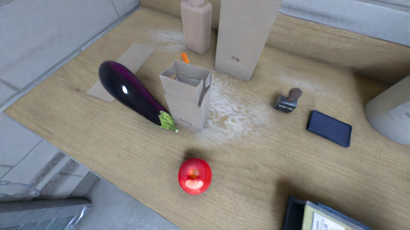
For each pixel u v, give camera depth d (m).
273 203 0.348
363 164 0.392
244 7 0.343
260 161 0.394
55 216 0.753
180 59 0.577
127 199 0.989
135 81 0.373
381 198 0.355
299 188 0.364
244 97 0.493
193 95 0.273
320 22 0.503
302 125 0.445
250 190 0.361
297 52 0.585
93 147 0.409
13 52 0.455
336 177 0.377
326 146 0.415
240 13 0.356
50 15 0.495
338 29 0.477
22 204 0.629
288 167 0.387
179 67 0.316
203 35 0.511
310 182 0.371
